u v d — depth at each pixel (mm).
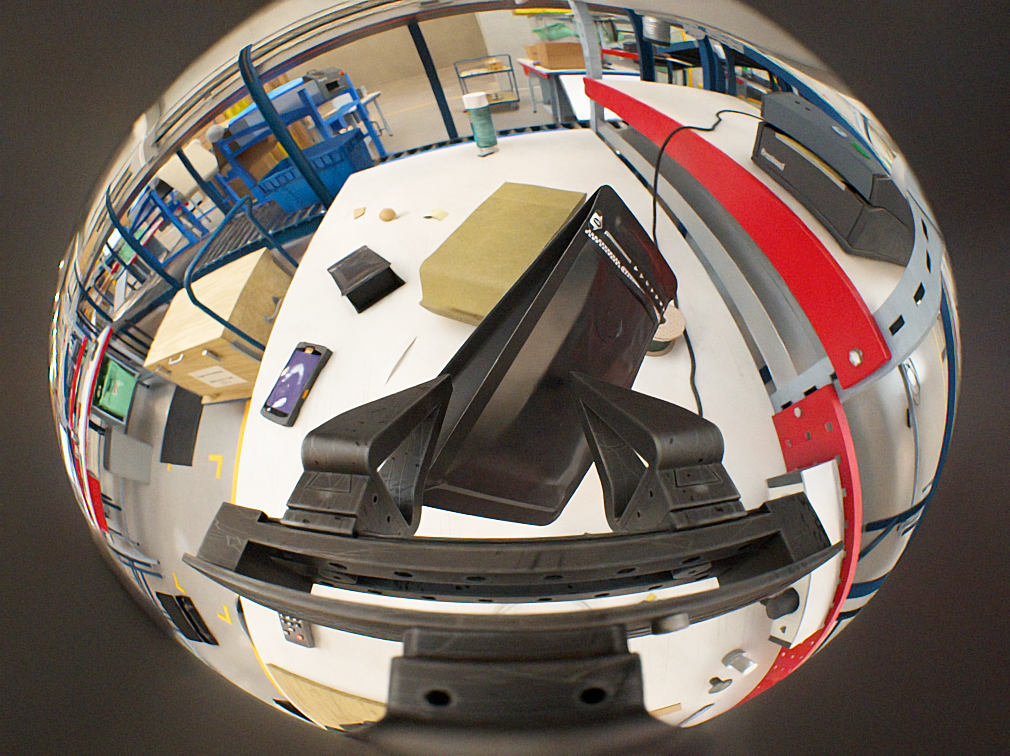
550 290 141
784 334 348
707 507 60
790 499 58
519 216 399
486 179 660
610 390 110
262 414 427
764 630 190
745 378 348
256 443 424
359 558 54
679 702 154
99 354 1059
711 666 183
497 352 161
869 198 108
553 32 2090
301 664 239
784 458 288
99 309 1408
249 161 1755
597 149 676
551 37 2196
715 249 400
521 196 426
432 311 430
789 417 280
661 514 65
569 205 398
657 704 164
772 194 228
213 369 1157
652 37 504
